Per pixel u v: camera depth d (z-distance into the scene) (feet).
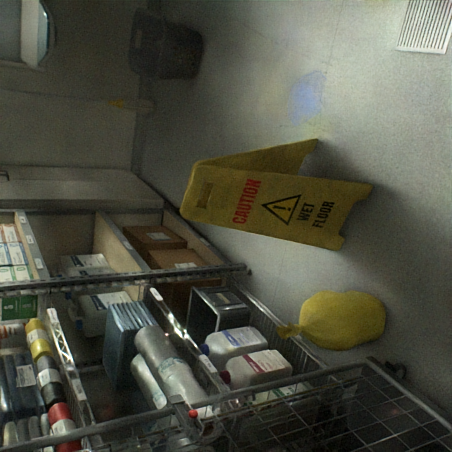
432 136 4.637
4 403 4.701
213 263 7.923
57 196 8.745
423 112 4.717
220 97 8.215
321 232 5.556
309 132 6.215
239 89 7.674
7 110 9.752
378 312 5.089
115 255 7.950
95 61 10.231
